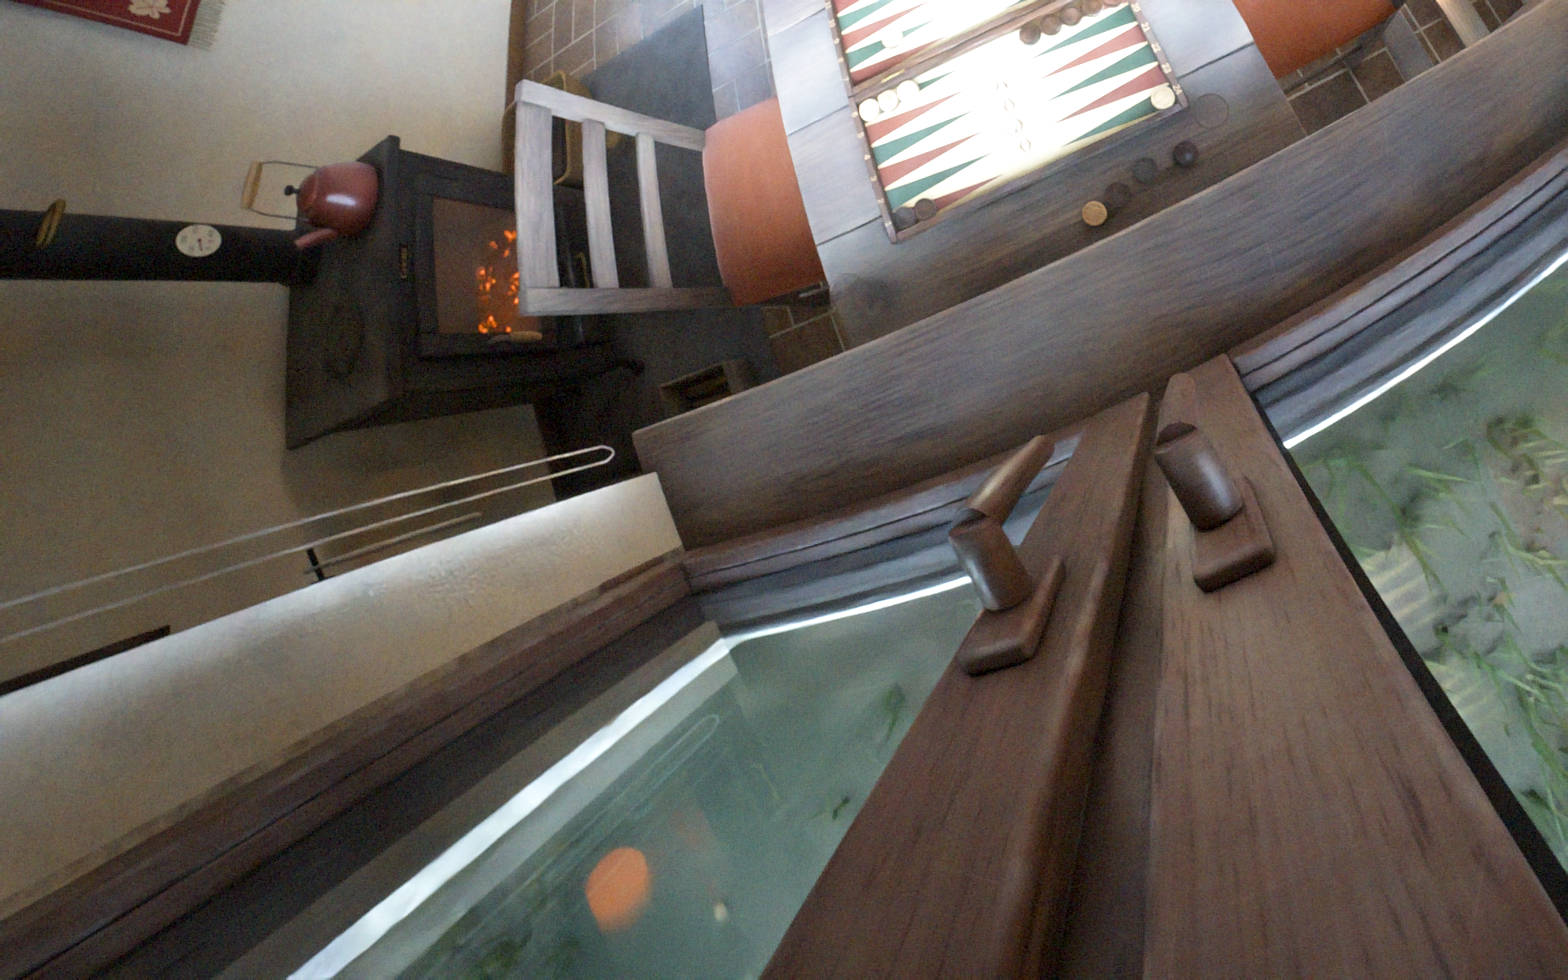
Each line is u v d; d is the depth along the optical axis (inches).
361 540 18.26
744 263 37.12
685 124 58.42
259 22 23.04
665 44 61.90
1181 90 32.83
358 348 19.57
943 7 34.61
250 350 16.55
